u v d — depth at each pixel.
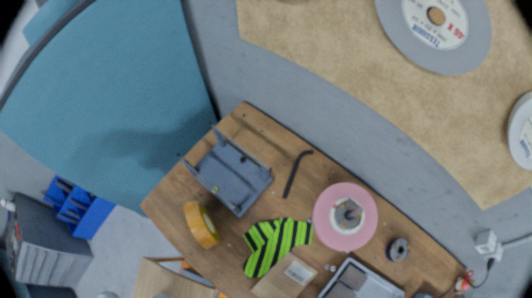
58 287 0.785
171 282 0.703
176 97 0.816
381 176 0.631
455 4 0.120
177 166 0.723
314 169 0.724
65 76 0.327
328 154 0.767
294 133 0.824
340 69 0.424
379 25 0.277
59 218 0.988
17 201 0.529
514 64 0.097
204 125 1.118
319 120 0.654
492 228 0.319
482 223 0.356
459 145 0.308
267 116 0.818
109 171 0.693
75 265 0.988
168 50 0.624
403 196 0.612
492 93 0.175
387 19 0.229
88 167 0.577
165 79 0.703
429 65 0.232
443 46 0.188
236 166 0.694
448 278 0.505
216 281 0.557
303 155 0.740
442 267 0.534
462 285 0.431
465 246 0.475
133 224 1.404
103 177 0.674
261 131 0.788
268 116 0.861
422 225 0.630
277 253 0.598
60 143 0.413
